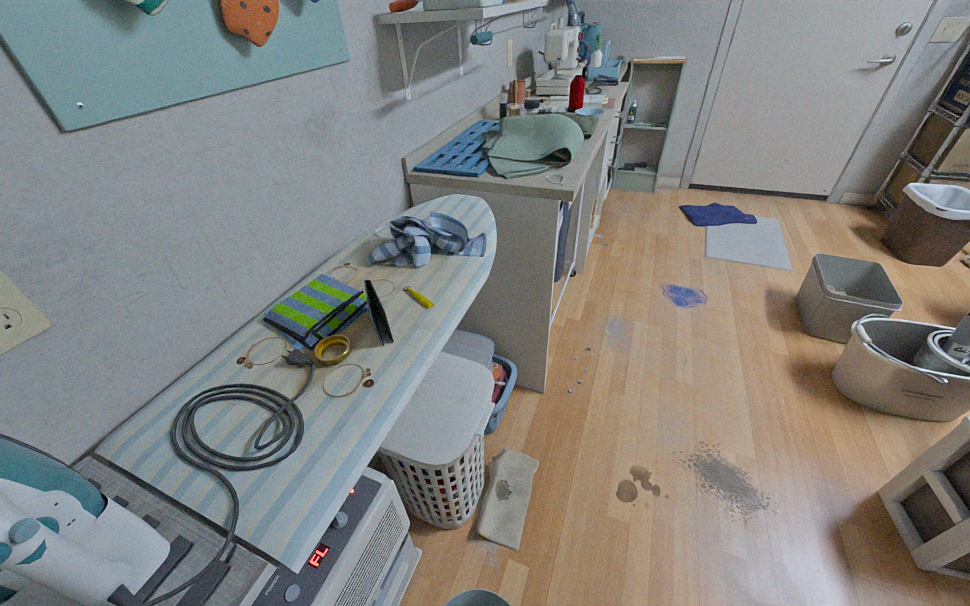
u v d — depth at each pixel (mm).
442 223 911
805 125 2595
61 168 509
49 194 503
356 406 565
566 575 1124
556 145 1196
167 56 584
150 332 646
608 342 1840
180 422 561
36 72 465
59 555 321
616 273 2270
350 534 791
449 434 939
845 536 1157
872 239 2379
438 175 1210
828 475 1298
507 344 1538
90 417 591
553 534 1210
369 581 868
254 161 760
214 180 695
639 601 1067
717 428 1457
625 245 2503
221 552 418
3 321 482
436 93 1338
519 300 1375
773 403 1526
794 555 1127
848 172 2642
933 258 2105
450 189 1214
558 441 1456
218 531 471
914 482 1129
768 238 2454
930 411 1393
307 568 748
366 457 520
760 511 1225
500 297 1402
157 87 580
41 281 512
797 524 1190
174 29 586
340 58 897
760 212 2732
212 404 583
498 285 1372
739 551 1144
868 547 1131
